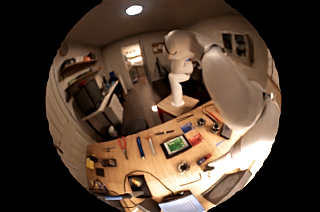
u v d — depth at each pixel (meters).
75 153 0.272
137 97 2.558
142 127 0.814
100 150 0.304
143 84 3.469
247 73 0.824
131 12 0.553
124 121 1.708
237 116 0.056
